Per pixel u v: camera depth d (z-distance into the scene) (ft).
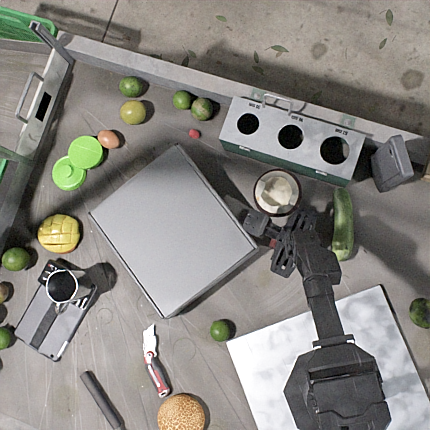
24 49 4.487
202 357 3.839
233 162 3.963
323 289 2.706
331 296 2.674
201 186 3.695
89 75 4.220
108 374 3.930
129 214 3.757
